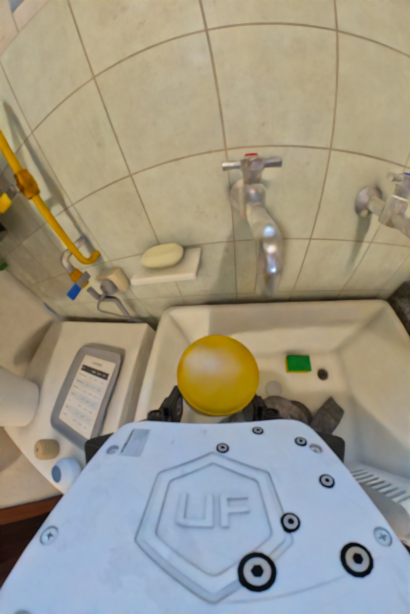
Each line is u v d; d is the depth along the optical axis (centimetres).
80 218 23.0
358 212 16.6
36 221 22.2
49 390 33.5
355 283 29.1
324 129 9.8
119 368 35.7
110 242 27.9
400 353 22.0
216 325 43.2
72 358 40.2
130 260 31.8
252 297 38.4
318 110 8.3
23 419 24.6
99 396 30.8
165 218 23.6
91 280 38.4
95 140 12.7
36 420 27.2
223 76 7.3
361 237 20.1
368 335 33.5
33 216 21.1
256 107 9.8
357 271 26.3
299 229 22.2
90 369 36.2
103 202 20.9
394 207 10.2
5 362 34.0
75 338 45.6
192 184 18.8
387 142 7.5
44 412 28.9
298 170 15.0
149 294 41.5
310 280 31.1
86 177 17.0
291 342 46.6
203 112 10.9
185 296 40.8
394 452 15.3
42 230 24.3
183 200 20.9
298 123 10.2
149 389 28.8
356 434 28.9
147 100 9.5
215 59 5.7
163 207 22.0
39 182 15.8
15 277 39.5
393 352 24.1
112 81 6.9
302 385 44.3
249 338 46.9
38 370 39.1
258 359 54.0
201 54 5.3
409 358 19.3
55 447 21.3
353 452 26.0
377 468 17.4
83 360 38.5
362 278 27.4
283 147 13.1
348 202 16.3
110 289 32.5
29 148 10.7
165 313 40.7
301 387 44.0
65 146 12.4
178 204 21.5
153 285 38.2
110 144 13.6
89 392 31.8
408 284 23.3
